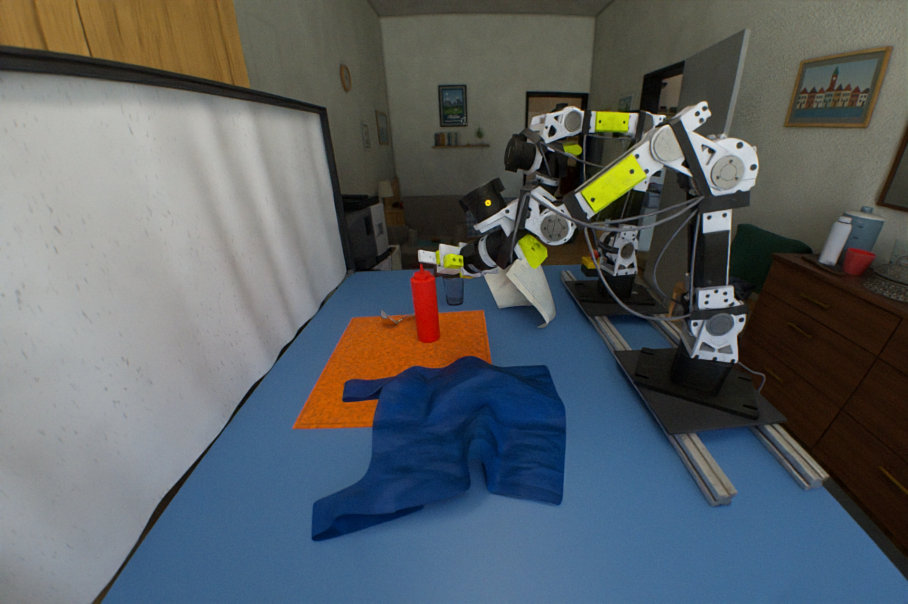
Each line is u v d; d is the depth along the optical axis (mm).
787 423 1337
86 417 316
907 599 267
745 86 1883
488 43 4182
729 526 373
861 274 1136
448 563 355
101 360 333
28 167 249
